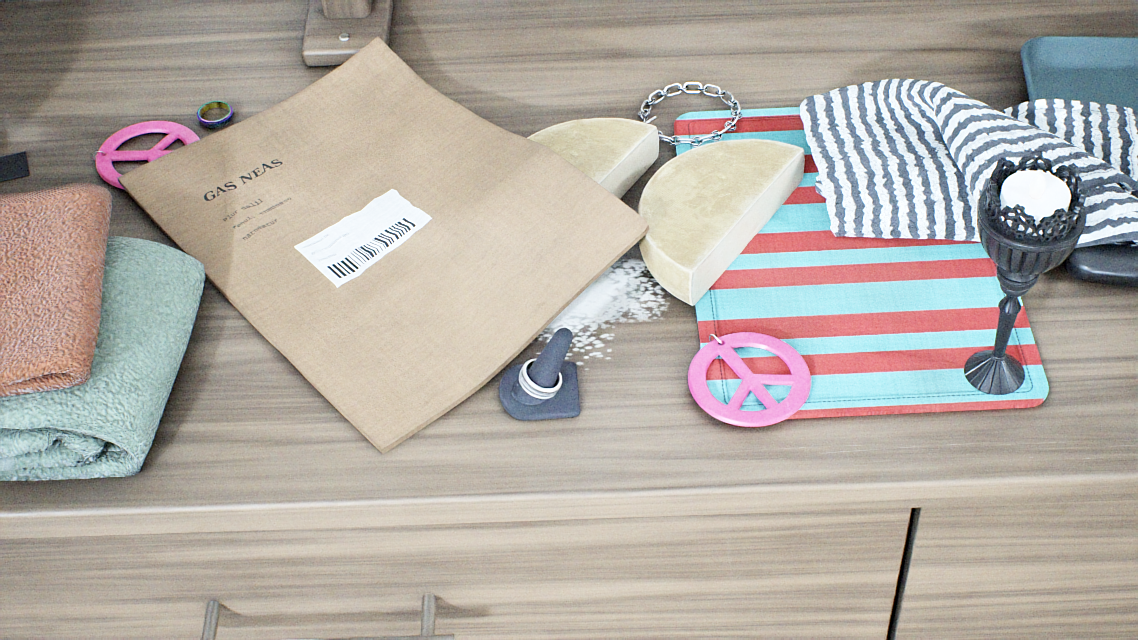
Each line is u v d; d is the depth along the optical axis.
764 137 1.084
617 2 1.200
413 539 0.929
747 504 0.896
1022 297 0.981
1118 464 0.892
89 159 1.093
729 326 0.966
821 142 1.031
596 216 0.978
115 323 0.928
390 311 0.975
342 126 1.103
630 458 0.904
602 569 0.955
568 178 0.998
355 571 0.951
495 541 0.932
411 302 0.977
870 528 0.931
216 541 0.927
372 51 1.139
